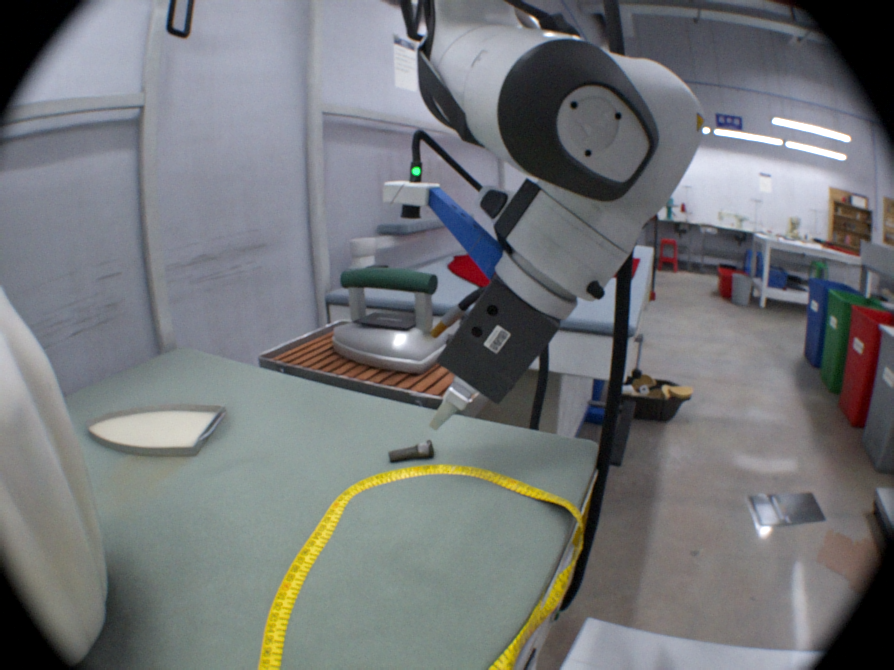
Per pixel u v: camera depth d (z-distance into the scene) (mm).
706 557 1134
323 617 251
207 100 795
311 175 1113
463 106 249
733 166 5483
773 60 4401
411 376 667
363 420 521
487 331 336
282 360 746
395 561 307
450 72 255
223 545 309
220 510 352
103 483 364
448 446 463
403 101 1466
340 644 230
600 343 889
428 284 651
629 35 5455
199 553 296
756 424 1856
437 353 694
